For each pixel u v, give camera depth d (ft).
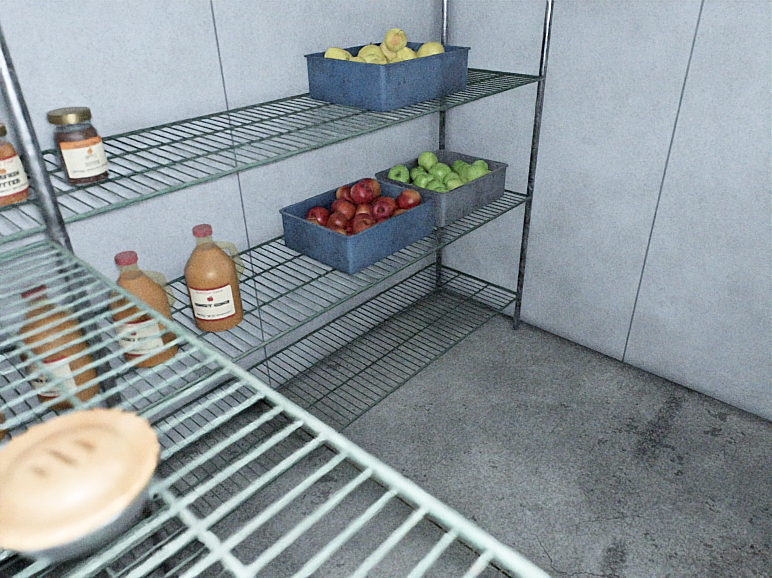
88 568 1.266
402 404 6.669
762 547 4.978
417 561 4.930
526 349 7.550
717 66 5.378
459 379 7.042
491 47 6.849
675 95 5.711
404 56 5.434
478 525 5.229
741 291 5.994
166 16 4.566
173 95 4.812
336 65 5.084
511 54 6.712
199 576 4.851
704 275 6.186
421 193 5.999
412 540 5.109
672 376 6.890
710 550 4.963
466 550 5.012
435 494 5.541
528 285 7.815
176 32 4.665
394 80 4.889
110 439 1.398
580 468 5.784
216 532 5.222
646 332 6.900
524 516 5.303
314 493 5.581
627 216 6.513
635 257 6.634
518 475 5.723
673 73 5.649
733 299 6.079
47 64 4.061
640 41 5.738
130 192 4.801
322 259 5.494
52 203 2.701
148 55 4.558
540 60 6.260
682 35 5.474
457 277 8.648
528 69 6.642
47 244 2.791
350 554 5.001
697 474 5.687
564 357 7.383
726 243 5.915
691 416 6.399
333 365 7.337
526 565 1.249
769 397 6.214
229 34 5.013
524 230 7.223
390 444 6.124
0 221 4.153
